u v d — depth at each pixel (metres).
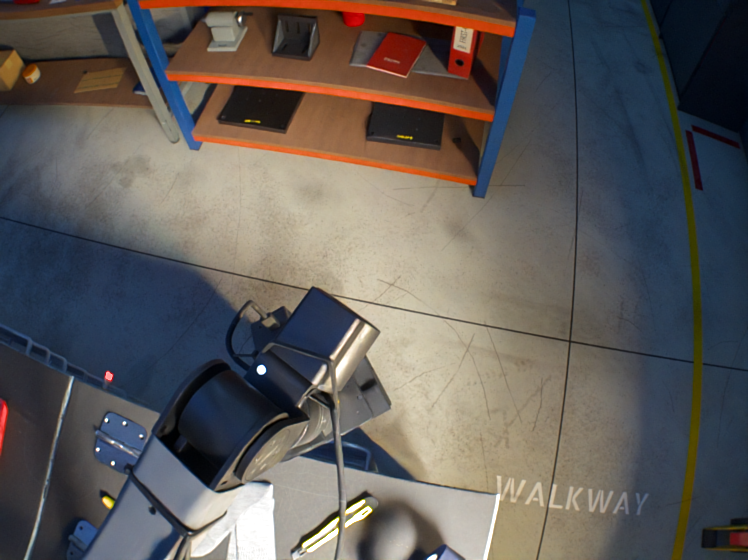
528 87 2.364
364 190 2.078
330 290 1.885
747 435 1.609
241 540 0.628
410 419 1.683
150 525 0.265
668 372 1.745
